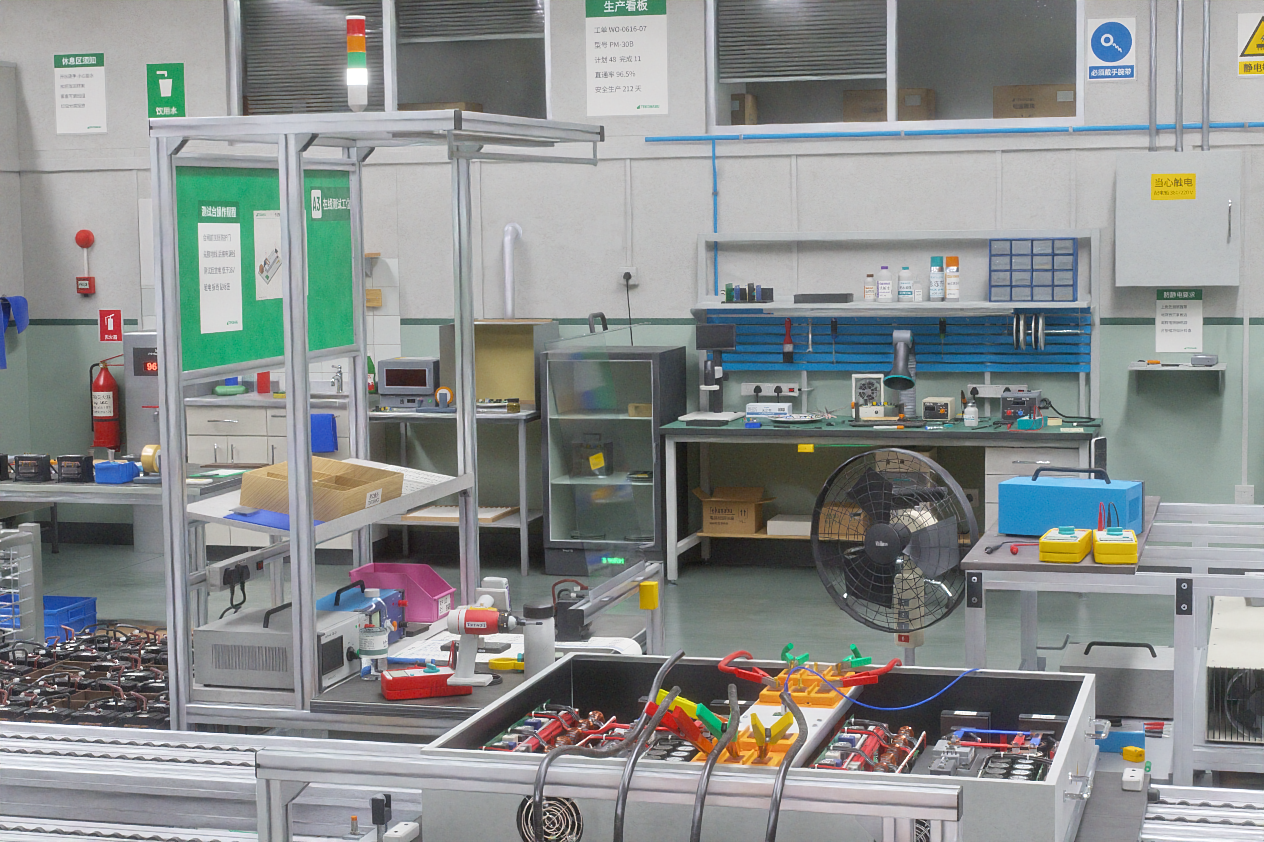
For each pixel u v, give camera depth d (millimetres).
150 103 11888
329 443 11167
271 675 4883
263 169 5280
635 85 11147
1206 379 10524
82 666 6464
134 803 4399
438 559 11501
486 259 11454
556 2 11223
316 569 11240
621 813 3094
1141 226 10386
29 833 3915
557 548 10913
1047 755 3847
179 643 4884
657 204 11178
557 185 11312
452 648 4868
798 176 10968
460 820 3554
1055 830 3304
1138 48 10466
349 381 5840
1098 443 5746
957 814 3015
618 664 4300
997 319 10711
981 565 4825
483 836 3546
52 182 12097
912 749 3830
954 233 10715
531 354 11307
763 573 10906
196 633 4927
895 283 10886
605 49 11172
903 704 4153
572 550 10893
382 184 11572
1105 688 5583
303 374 4751
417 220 11538
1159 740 5353
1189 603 4708
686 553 11210
